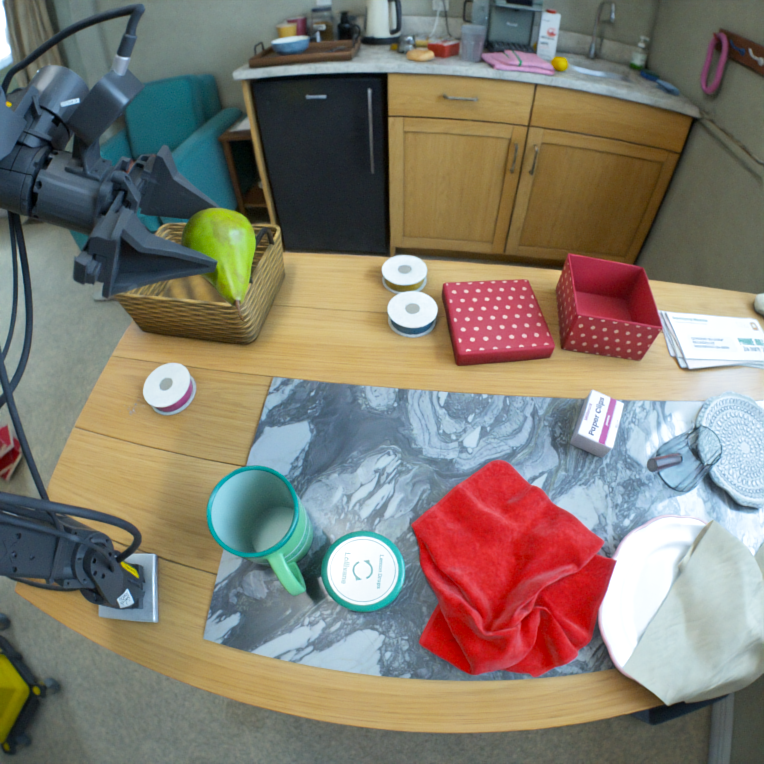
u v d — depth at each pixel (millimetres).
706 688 252
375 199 1658
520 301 627
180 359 581
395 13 1364
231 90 1824
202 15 1506
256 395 542
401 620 355
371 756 651
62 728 502
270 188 1677
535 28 1482
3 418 1242
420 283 678
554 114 1272
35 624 732
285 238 1851
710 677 252
